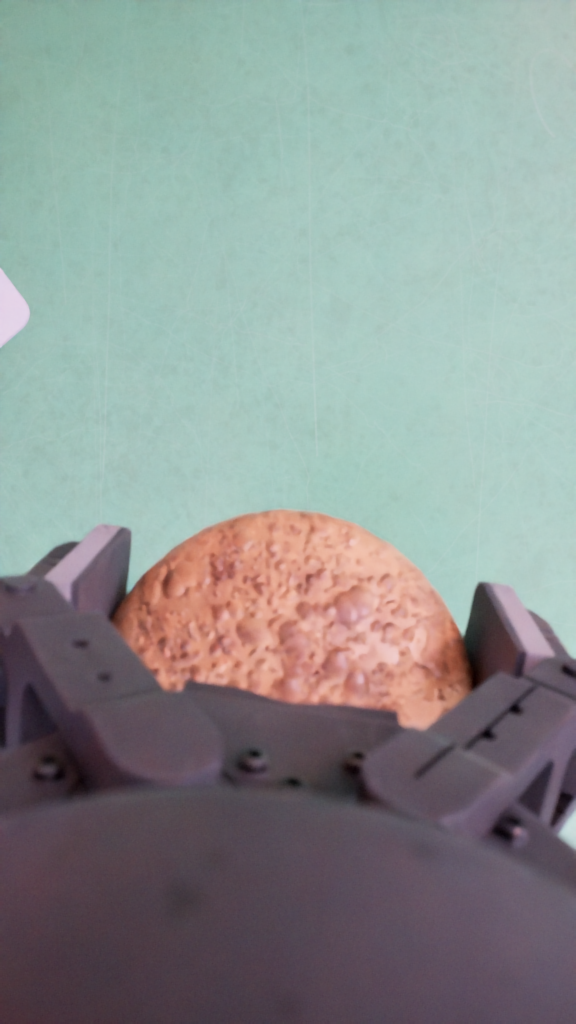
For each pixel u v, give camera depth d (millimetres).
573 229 394
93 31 406
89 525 441
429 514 420
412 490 420
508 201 396
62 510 442
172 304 420
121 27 405
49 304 427
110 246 420
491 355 406
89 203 418
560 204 393
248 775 86
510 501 415
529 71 387
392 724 101
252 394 422
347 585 149
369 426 418
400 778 76
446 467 416
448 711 95
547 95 388
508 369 406
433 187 399
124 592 168
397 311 409
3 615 113
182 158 410
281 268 412
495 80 389
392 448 418
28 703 102
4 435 440
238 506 431
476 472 415
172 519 436
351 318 412
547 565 417
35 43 410
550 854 80
